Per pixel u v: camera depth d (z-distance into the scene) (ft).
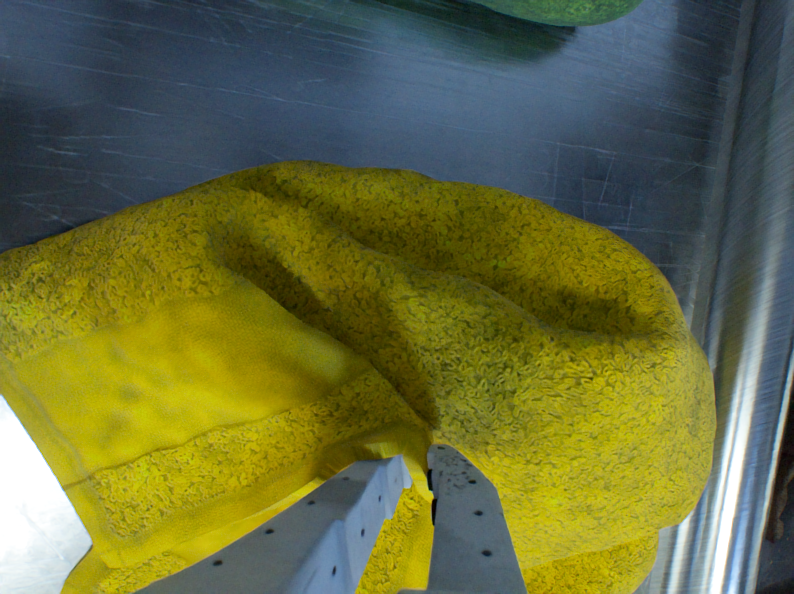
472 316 0.339
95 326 0.331
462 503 0.264
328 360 0.342
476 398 0.343
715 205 0.684
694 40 0.630
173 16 0.400
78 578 0.429
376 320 0.359
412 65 0.487
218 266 0.309
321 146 0.464
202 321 0.309
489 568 0.209
